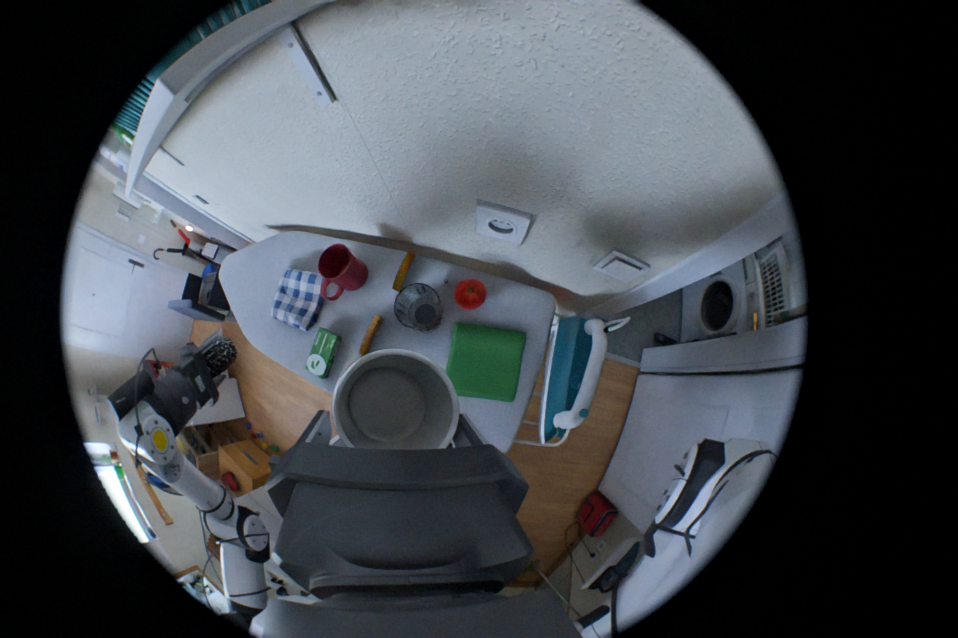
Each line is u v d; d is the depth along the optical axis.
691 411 0.565
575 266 0.398
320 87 0.151
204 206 0.654
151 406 0.127
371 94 0.170
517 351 0.470
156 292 1.193
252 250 0.644
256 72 0.109
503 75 0.119
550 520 1.040
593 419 1.160
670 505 0.062
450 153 0.245
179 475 0.125
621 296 0.404
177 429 0.159
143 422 0.089
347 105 0.188
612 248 0.289
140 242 0.853
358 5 0.054
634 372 1.164
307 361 0.512
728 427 0.283
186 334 1.691
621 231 0.246
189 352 0.250
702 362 0.590
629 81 0.066
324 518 0.051
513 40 0.080
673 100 0.050
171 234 1.234
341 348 0.532
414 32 0.089
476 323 0.502
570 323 0.430
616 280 0.371
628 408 1.125
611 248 0.293
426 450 0.096
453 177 0.290
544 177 0.229
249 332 0.584
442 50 0.106
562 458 1.141
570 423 0.341
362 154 0.281
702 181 0.093
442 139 0.224
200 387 0.252
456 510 0.063
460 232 0.444
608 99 0.095
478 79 0.131
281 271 0.602
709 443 0.066
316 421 0.129
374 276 0.554
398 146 0.253
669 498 0.069
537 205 0.285
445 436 0.146
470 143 0.219
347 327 0.539
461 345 0.492
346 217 0.522
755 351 0.240
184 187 0.455
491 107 0.160
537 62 0.094
